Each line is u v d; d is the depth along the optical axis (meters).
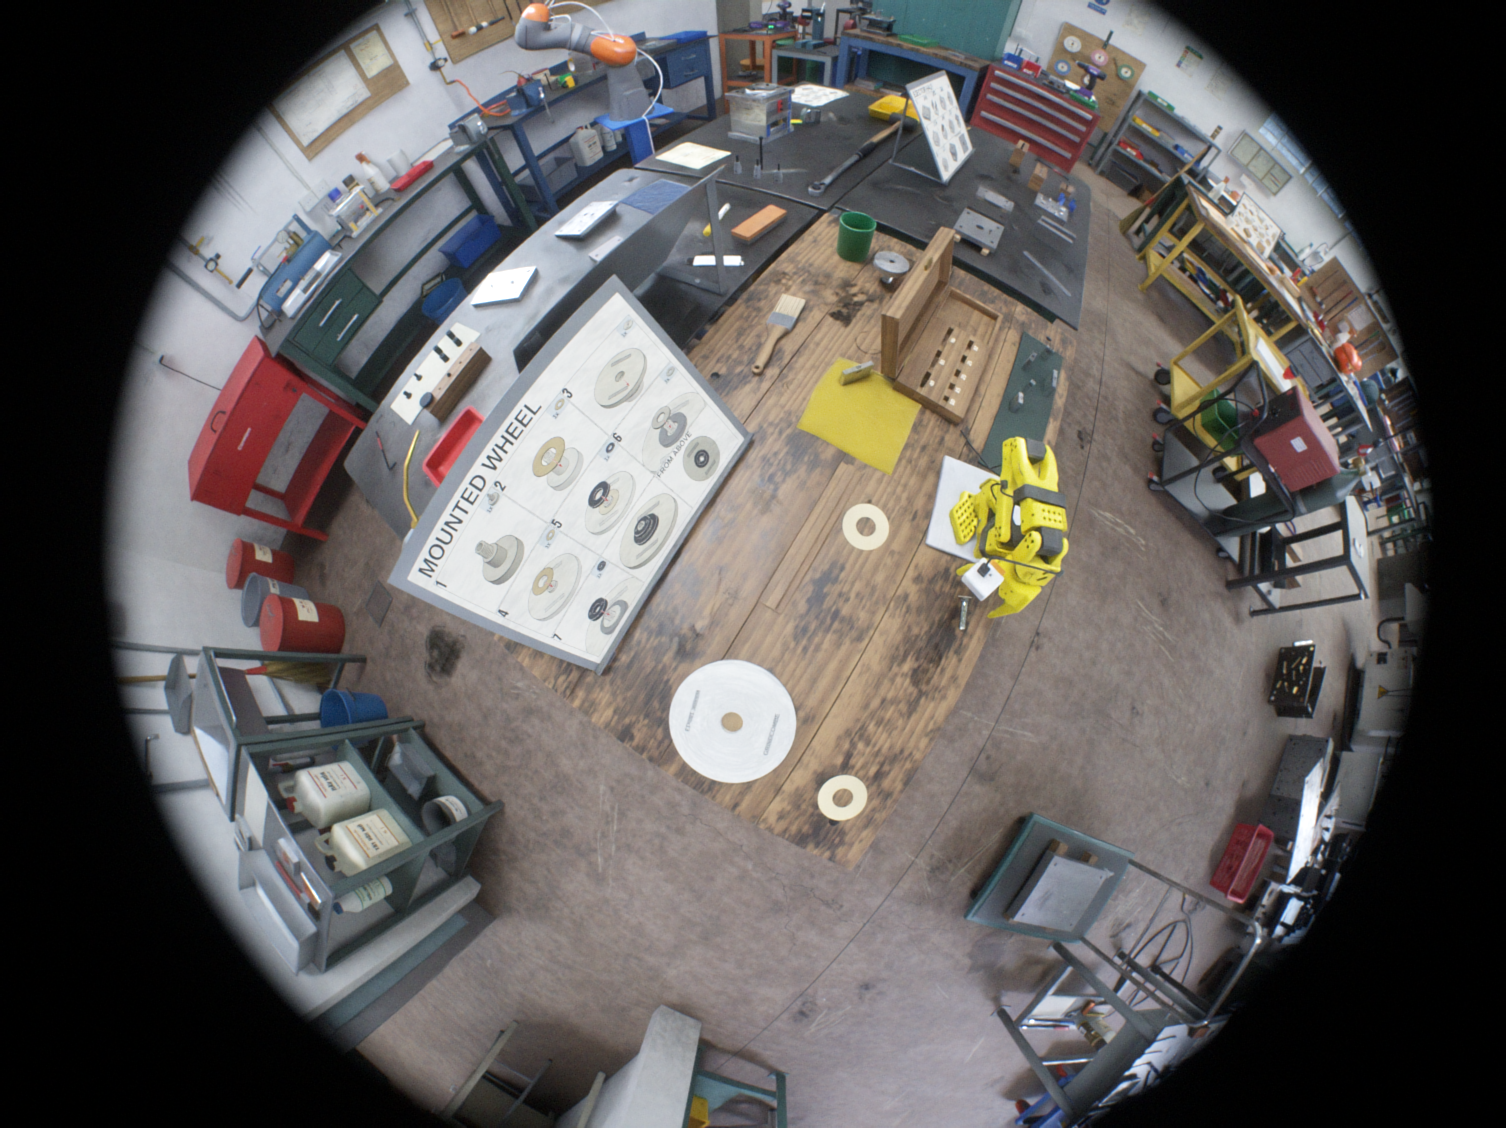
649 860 1.179
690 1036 0.870
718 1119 0.743
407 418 0.676
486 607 0.414
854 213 0.684
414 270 1.566
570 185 1.851
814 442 0.647
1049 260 0.789
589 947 1.062
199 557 0.881
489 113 1.070
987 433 0.653
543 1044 0.860
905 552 0.604
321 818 0.587
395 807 0.802
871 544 0.606
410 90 0.752
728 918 1.121
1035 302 0.747
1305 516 1.482
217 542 0.993
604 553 0.517
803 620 0.582
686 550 0.607
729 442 0.616
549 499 0.442
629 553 0.545
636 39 1.451
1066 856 0.993
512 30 0.849
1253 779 1.094
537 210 1.792
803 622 0.581
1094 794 1.190
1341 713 1.071
